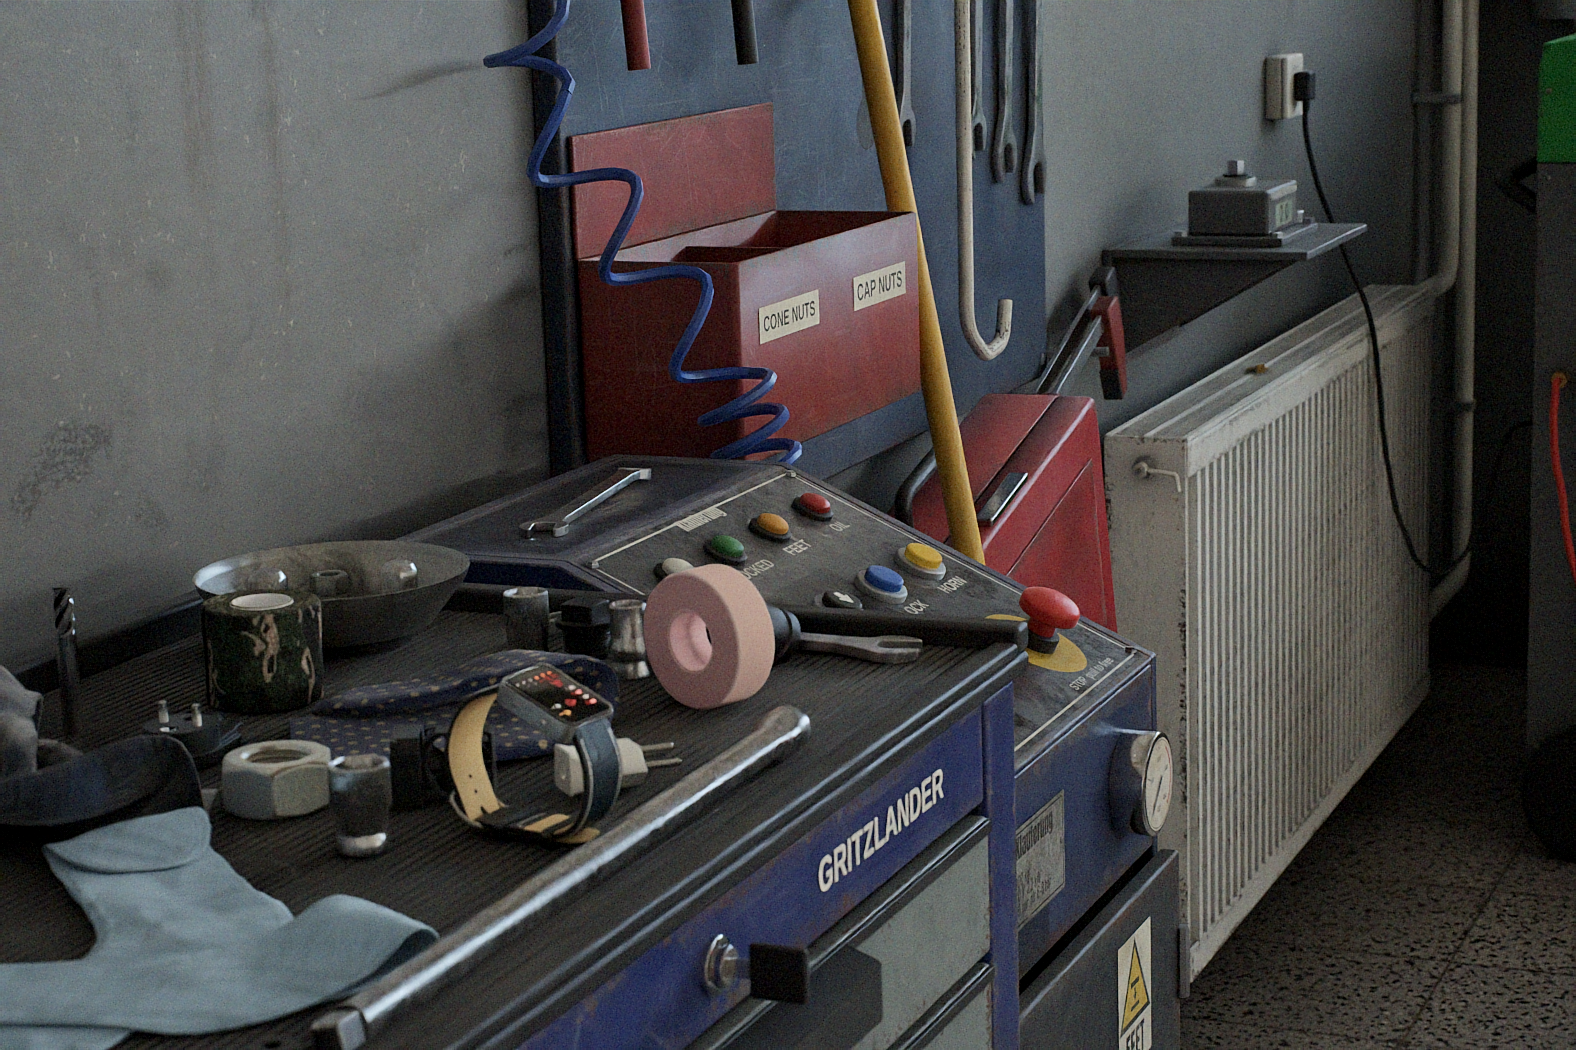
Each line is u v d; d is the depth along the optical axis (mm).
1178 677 3320
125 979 1085
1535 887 4133
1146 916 1912
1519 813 4467
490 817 1260
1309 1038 3613
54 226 1632
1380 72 4654
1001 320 2891
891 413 2743
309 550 1672
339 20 1887
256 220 1813
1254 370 3713
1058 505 2713
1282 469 3674
